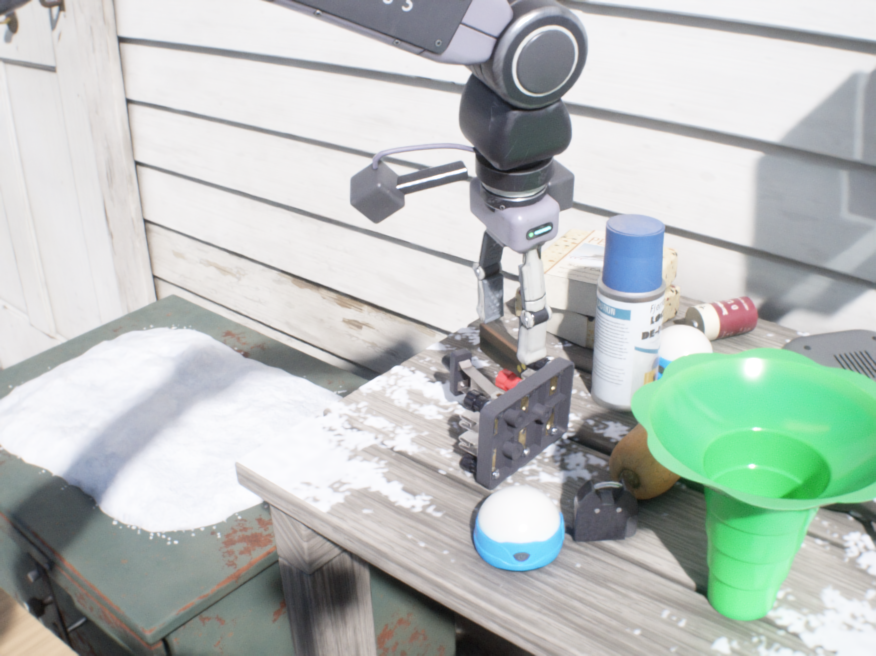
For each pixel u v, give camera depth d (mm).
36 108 1739
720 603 535
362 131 1162
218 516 935
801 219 829
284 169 1290
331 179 1234
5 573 1154
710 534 519
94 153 1576
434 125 1085
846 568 565
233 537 912
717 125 847
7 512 953
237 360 1174
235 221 1413
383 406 761
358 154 1193
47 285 1989
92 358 1167
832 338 747
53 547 897
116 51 1447
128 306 1688
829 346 738
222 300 1508
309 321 1376
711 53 831
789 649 509
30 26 1624
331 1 412
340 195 1231
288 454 704
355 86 1150
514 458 668
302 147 1257
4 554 1117
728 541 504
